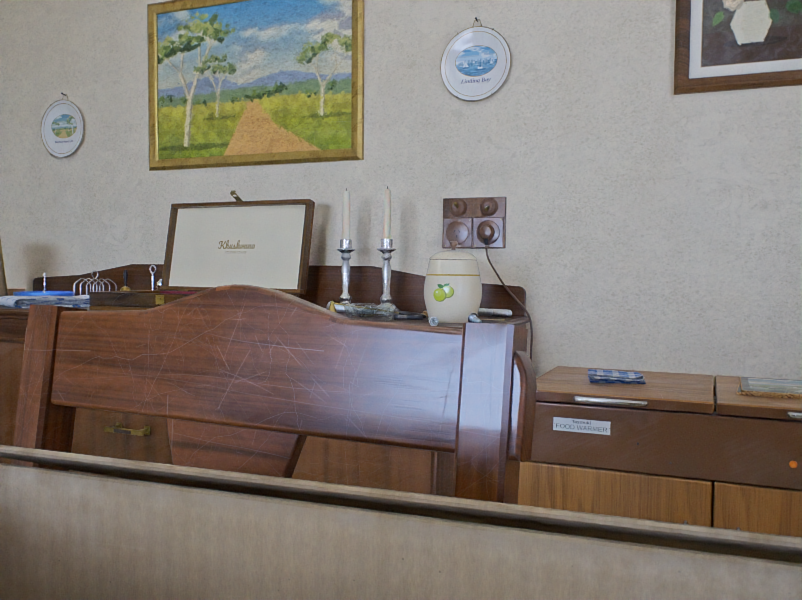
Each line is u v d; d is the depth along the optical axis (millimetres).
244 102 2311
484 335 415
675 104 1841
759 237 1778
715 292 1819
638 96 1873
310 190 2242
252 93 2299
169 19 2407
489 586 231
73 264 2614
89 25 2552
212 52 2349
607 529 232
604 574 219
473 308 1664
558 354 1970
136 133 2489
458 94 2038
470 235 2036
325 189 2222
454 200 2048
